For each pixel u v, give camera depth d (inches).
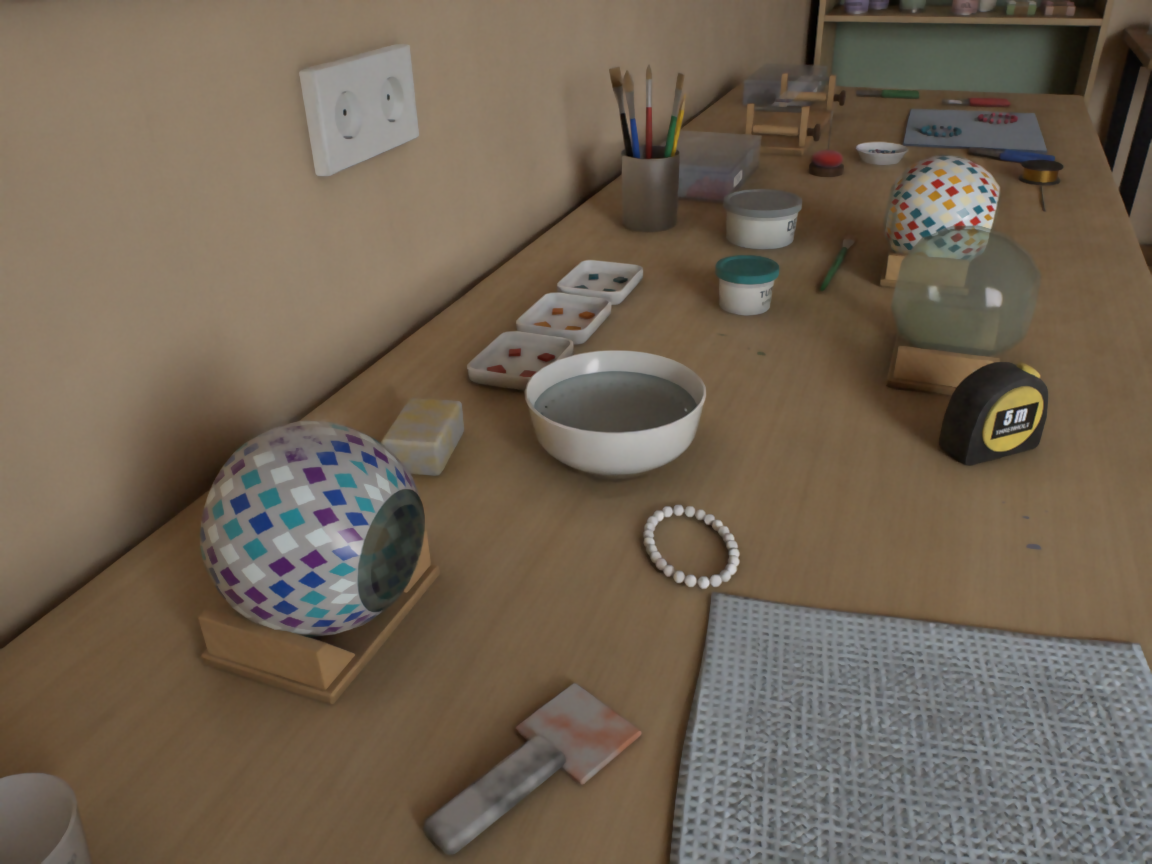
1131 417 29.27
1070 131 62.96
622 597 22.45
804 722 18.83
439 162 37.96
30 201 21.27
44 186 21.53
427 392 32.12
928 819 16.79
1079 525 24.44
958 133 61.89
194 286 26.45
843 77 125.40
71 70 21.69
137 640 21.61
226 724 19.31
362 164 33.02
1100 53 103.07
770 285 36.79
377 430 29.90
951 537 24.15
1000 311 36.81
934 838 16.45
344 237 32.74
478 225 42.08
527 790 17.39
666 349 34.61
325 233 31.69
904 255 38.62
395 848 16.66
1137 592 22.08
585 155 52.91
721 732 18.63
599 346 35.01
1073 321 35.78
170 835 17.03
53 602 23.72
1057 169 51.54
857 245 44.09
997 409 26.09
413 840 16.80
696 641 21.06
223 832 17.05
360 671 20.46
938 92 76.12
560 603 22.32
